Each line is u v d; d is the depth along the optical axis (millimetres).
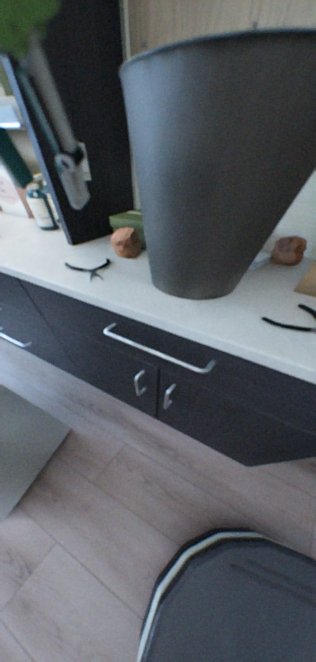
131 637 558
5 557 660
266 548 526
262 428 484
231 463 878
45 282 438
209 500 782
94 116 456
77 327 565
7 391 519
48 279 430
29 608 588
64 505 760
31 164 749
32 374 1192
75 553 671
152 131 216
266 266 511
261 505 775
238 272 340
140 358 518
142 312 353
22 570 641
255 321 341
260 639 427
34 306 602
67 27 355
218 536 595
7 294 637
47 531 707
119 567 651
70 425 979
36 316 661
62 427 837
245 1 330
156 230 304
